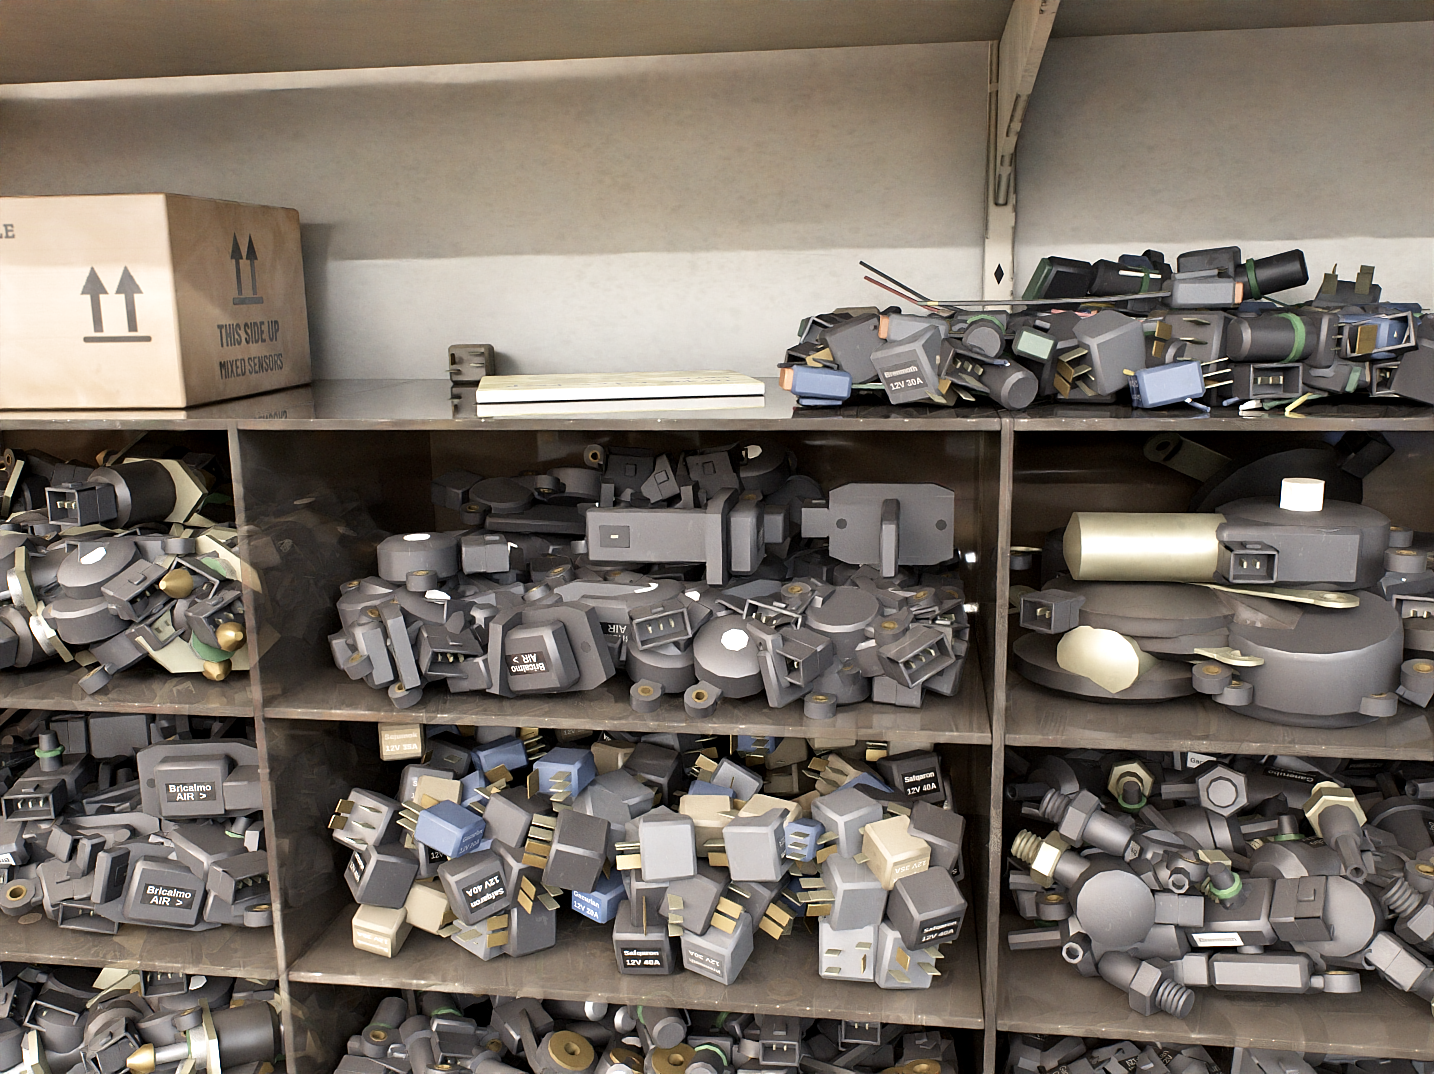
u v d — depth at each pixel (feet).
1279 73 2.238
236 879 2.022
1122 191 2.315
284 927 2.486
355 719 2.518
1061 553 2.162
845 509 2.058
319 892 2.619
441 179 2.498
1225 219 2.298
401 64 2.388
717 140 2.404
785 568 2.224
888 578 1.869
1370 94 2.223
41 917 2.366
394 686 1.919
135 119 2.567
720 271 2.452
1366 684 1.698
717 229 2.437
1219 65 2.250
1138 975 1.837
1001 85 2.185
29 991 2.306
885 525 1.849
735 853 1.909
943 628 1.836
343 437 2.636
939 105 2.333
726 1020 2.222
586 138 2.440
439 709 2.497
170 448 2.491
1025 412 2.419
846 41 2.234
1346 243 2.276
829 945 1.929
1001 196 2.286
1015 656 1.957
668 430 2.529
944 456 2.458
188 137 2.558
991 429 2.396
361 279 2.563
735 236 2.435
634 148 2.430
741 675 1.832
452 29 2.070
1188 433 2.381
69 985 2.305
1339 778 2.213
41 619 2.010
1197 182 2.293
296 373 2.405
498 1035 2.224
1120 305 2.114
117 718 2.550
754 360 2.476
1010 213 2.314
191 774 2.100
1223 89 2.256
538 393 2.021
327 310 2.586
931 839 1.893
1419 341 1.667
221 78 2.524
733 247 2.439
